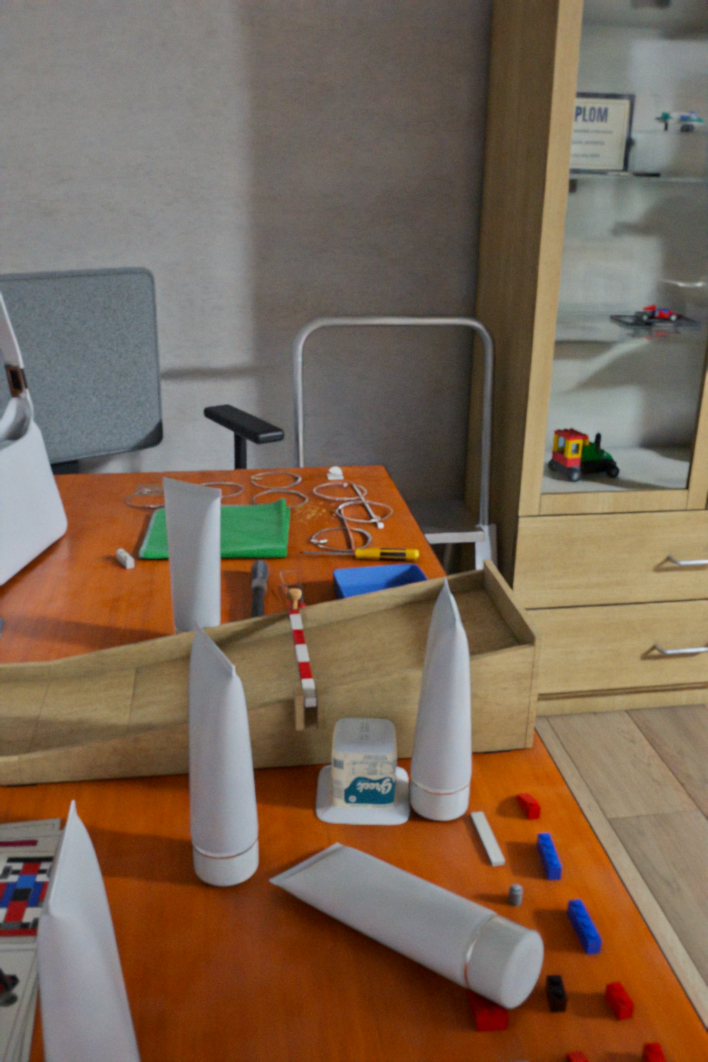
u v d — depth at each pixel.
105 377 1.853
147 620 0.867
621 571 1.897
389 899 0.494
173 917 0.523
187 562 0.771
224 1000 0.471
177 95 1.833
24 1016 0.456
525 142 1.683
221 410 1.851
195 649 0.524
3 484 0.921
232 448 2.116
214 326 2.010
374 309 2.047
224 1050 0.443
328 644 0.734
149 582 0.946
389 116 1.905
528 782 0.646
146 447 1.960
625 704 2.083
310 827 0.599
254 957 0.498
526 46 1.652
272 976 0.486
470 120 1.931
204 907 0.531
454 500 2.086
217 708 0.496
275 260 1.978
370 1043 0.448
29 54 1.766
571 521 1.838
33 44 1.761
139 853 0.572
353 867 0.529
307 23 1.819
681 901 1.534
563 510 1.826
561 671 1.965
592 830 0.600
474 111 1.925
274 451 2.133
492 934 0.458
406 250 2.010
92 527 1.086
